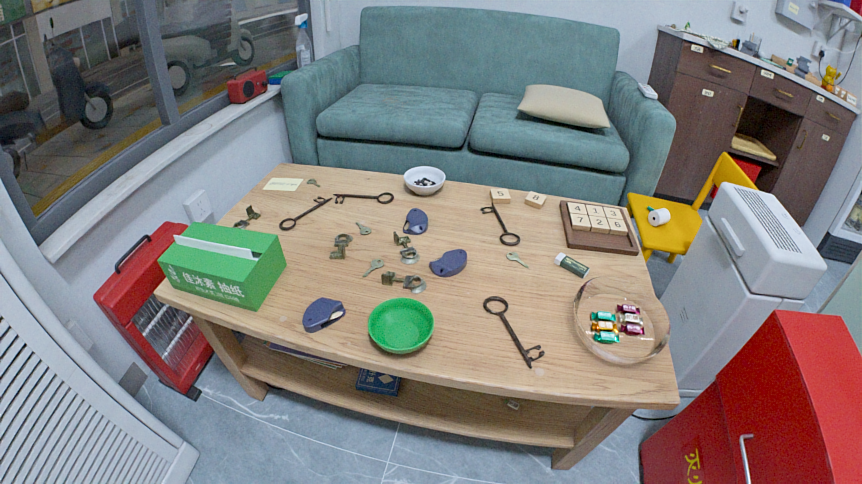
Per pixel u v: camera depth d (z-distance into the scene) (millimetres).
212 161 1067
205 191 1020
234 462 693
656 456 631
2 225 389
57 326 348
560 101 1232
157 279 696
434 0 1561
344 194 784
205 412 785
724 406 458
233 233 571
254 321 514
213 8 3242
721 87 1190
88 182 650
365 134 1322
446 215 741
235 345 711
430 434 800
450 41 1552
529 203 772
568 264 613
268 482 668
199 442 715
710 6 1214
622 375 449
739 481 347
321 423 807
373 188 818
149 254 691
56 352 342
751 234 588
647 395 420
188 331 814
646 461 665
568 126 1278
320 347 486
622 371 454
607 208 745
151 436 535
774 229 568
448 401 706
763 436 337
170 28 2805
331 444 765
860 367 278
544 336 509
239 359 727
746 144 1431
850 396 250
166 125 906
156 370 733
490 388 451
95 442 398
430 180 831
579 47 1439
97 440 402
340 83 1527
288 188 816
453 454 759
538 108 1232
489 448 770
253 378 786
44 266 506
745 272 594
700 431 507
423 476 715
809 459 233
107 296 579
